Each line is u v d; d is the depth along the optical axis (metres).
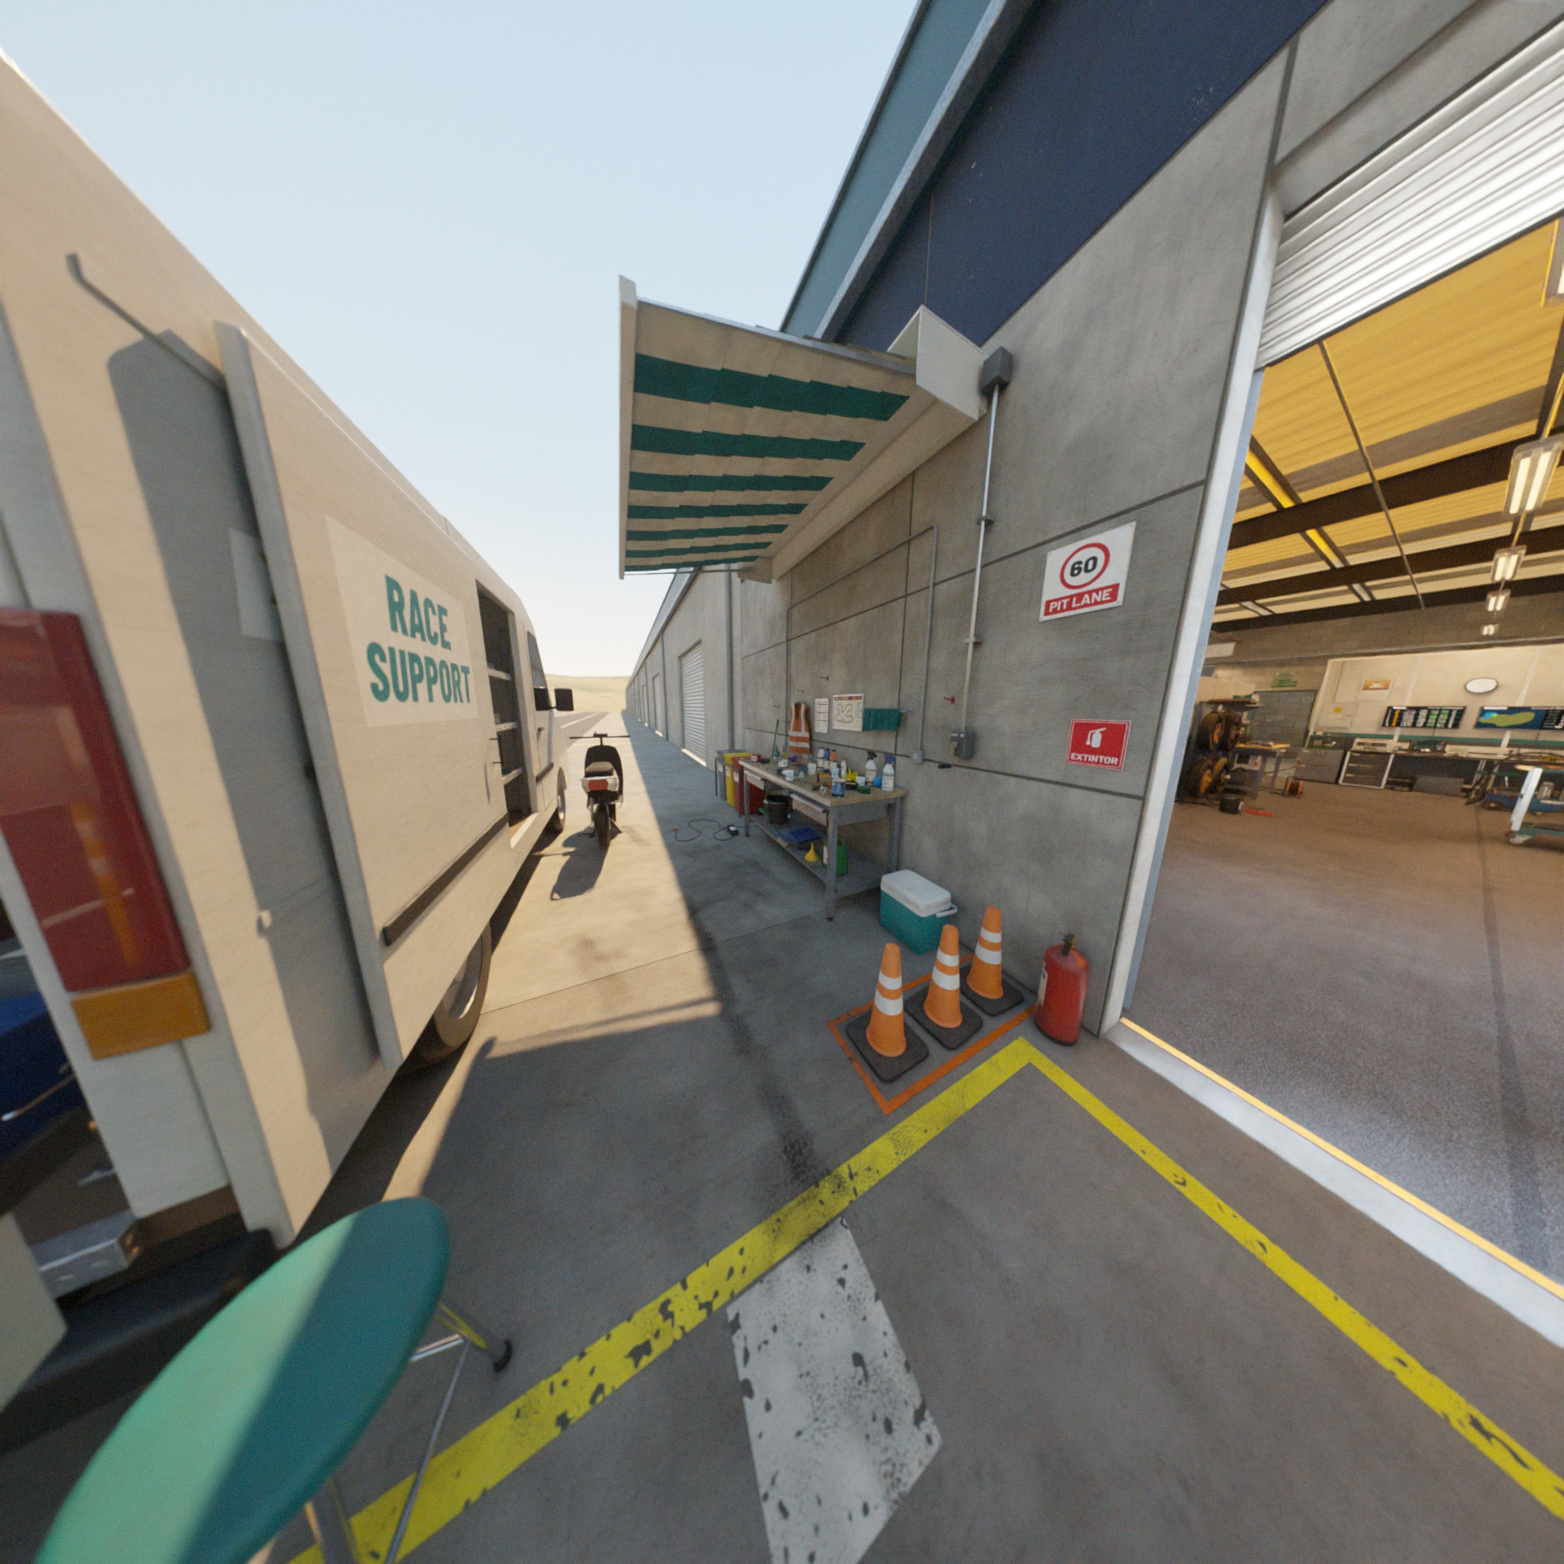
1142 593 1.284
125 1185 0.561
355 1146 1.105
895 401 1.812
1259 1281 0.865
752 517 2.760
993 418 1.670
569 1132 1.148
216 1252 0.610
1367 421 3.230
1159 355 1.206
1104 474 1.359
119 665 0.488
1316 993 1.759
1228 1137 1.157
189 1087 0.576
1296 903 2.593
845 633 2.938
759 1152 1.103
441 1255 0.582
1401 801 5.712
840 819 2.295
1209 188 1.087
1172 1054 1.436
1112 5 1.253
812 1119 1.193
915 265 2.074
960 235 1.815
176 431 0.574
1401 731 6.641
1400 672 6.613
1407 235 0.959
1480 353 2.612
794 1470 0.643
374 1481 0.630
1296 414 3.164
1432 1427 0.690
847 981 1.799
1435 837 4.039
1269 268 1.090
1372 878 3.006
